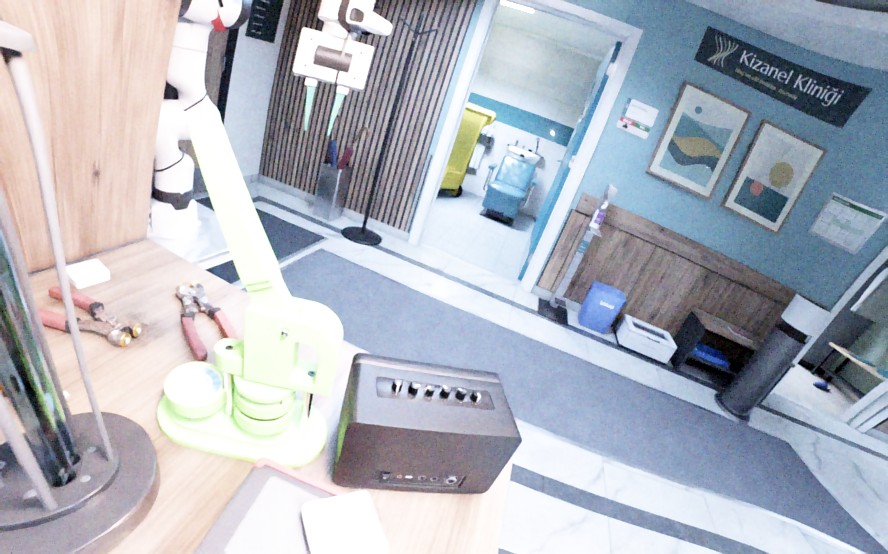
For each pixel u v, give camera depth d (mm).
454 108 2699
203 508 330
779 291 2479
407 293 2408
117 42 460
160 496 321
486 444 410
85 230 567
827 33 1722
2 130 399
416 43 2596
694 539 1268
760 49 1991
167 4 495
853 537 1511
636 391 2195
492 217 4889
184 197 931
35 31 384
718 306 2675
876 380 3195
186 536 299
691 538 1270
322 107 2965
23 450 211
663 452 1732
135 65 505
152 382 438
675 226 2578
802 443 2183
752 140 2211
